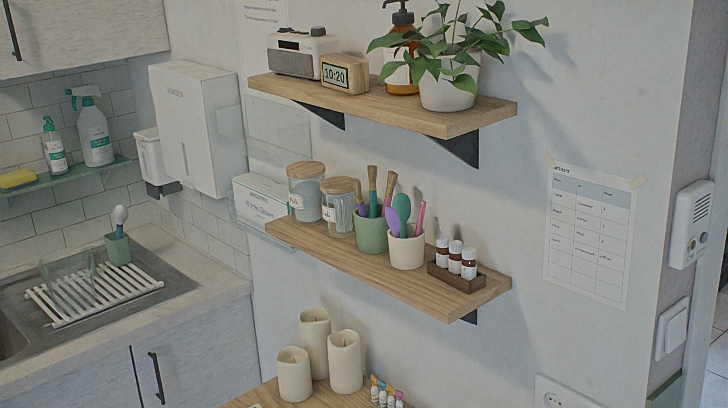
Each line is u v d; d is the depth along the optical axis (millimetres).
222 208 1985
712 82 972
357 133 1448
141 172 2329
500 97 1145
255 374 2113
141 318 1828
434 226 1355
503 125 1157
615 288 1085
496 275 1248
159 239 2266
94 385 1771
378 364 1639
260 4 1568
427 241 1383
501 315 1289
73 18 1764
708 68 953
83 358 1709
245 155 1801
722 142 1017
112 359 1786
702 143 1002
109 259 2093
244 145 1791
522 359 1282
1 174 2046
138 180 2329
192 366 1954
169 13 1900
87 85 2084
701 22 906
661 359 1106
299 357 1584
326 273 1692
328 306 1729
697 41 912
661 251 1010
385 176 1421
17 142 2053
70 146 2155
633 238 1038
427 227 1371
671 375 1152
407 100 1163
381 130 1389
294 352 1588
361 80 1206
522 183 1163
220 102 1714
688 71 917
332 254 1357
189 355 1938
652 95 952
